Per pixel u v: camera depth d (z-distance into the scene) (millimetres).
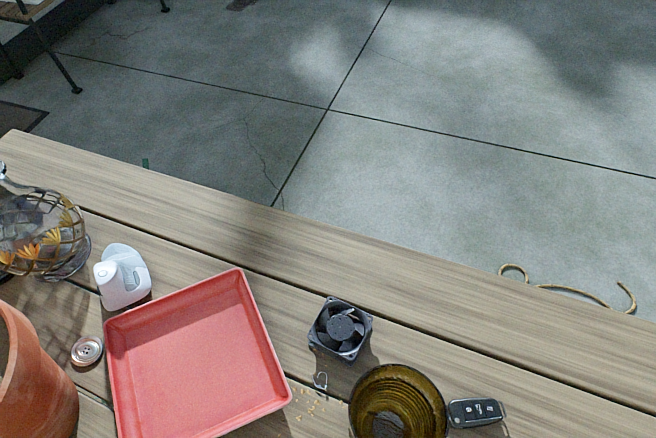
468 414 408
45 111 2204
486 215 1564
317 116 1981
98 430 445
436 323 477
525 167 1680
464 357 453
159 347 483
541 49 2114
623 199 1547
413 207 1618
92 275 562
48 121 2160
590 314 466
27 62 2500
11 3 2009
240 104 2089
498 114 1871
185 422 432
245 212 599
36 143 734
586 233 1479
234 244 568
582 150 1703
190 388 452
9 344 372
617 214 1512
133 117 2111
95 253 582
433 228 1553
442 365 450
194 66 2324
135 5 2814
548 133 1775
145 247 580
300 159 1827
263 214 593
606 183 1596
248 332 483
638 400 412
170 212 612
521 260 1443
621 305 1318
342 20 2454
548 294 484
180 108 2117
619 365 433
